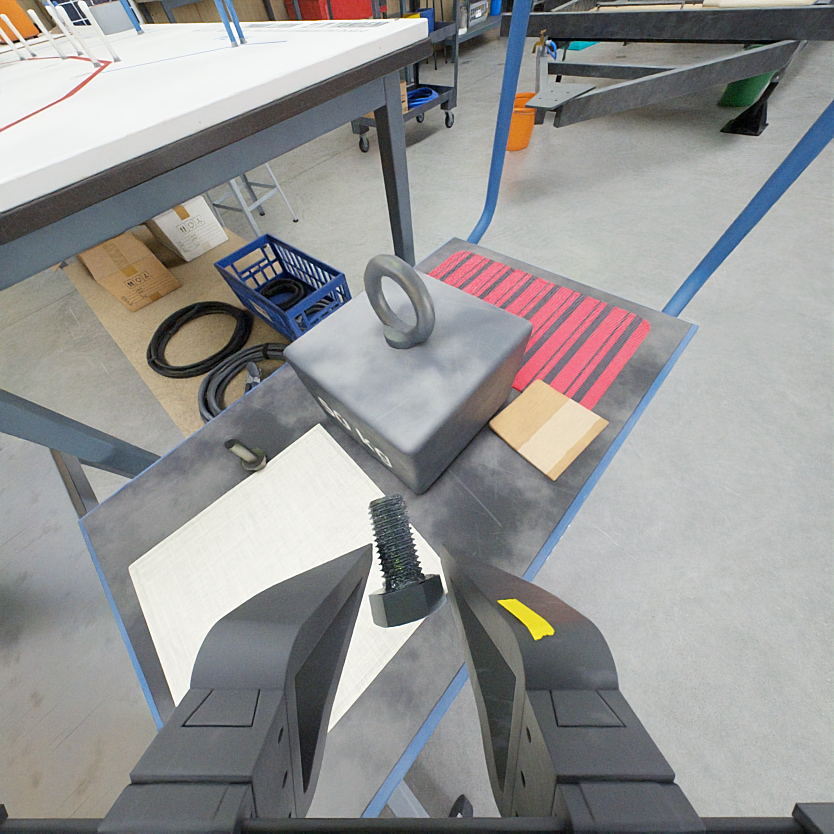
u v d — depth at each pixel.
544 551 0.338
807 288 1.250
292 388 0.495
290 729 0.058
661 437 0.994
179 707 0.052
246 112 0.349
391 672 0.294
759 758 0.623
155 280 1.296
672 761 0.634
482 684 0.082
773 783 0.604
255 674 0.055
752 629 0.726
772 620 0.731
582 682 0.056
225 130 0.340
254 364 1.004
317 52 0.391
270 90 0.352
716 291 1.297
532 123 2.101
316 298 0.926
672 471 0.935
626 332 0.473
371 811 0.253
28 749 0.321
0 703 0.345
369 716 0.279
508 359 0.301
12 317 1.816
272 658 0.056
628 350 0.454
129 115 0.327
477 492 0.374
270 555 0.362
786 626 0.722
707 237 1.486
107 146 0.289
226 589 0.348
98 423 1.301
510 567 0.328
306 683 0.082
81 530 0.414
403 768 0.264
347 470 0.408
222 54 0.466
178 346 1.162
